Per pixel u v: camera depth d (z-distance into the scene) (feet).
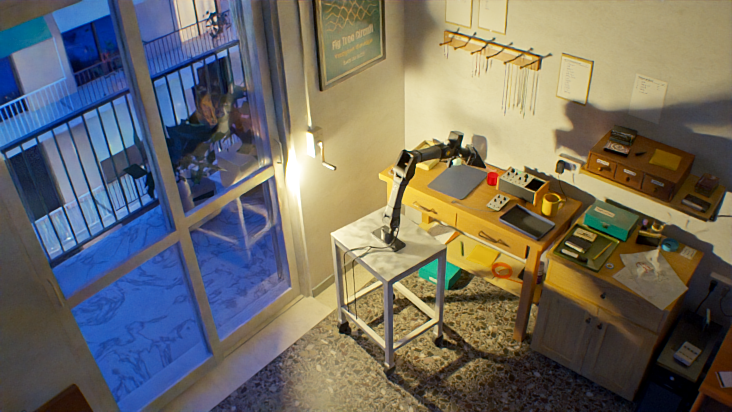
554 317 10.224
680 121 8.669
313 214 11.506
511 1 9.596
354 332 11.770
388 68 11.482
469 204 10.654
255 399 10.647
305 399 10.609
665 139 8.975
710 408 7.588
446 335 11.590
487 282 12.632
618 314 9.302
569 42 9.280
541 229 10.012
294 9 9.166
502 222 10.190
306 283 12.310
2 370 7.662
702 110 8.353
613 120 9.433
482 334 11.555
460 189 10.981
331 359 11.282
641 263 9.261
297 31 9.396
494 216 10.362
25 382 8.016
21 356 7.822
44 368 8.186
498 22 9.939
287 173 10.754
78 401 8.596
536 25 9.518
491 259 12.178
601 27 8.797
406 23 11.266
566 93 9.754
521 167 11.159
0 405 7.820
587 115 9.710
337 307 12.306
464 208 10.573
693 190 8.606
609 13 8.600
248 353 11.467
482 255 12.276
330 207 11.818
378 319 12.001
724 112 8.141
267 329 11.921
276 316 12.180
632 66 8.771
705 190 8.419
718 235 9.100
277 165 10.617
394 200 9.772
